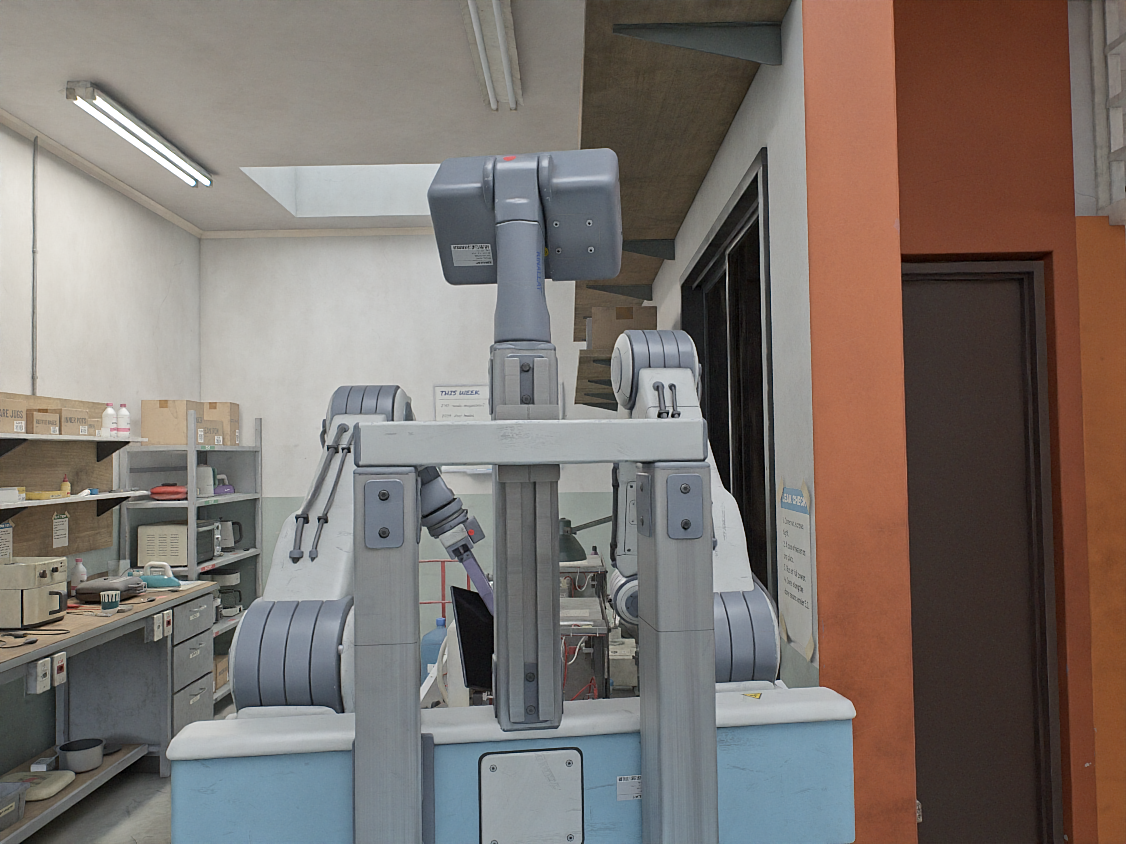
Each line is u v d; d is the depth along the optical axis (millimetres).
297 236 6099
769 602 781
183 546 4998
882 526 1083
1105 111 2613
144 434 5014
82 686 4299
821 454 1086
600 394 3763
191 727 627
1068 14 2640
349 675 708
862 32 1104
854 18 1105
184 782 599
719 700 674
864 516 1083
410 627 551
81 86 3637
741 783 653
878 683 1076
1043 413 2540
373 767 544
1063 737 2543
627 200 2039
